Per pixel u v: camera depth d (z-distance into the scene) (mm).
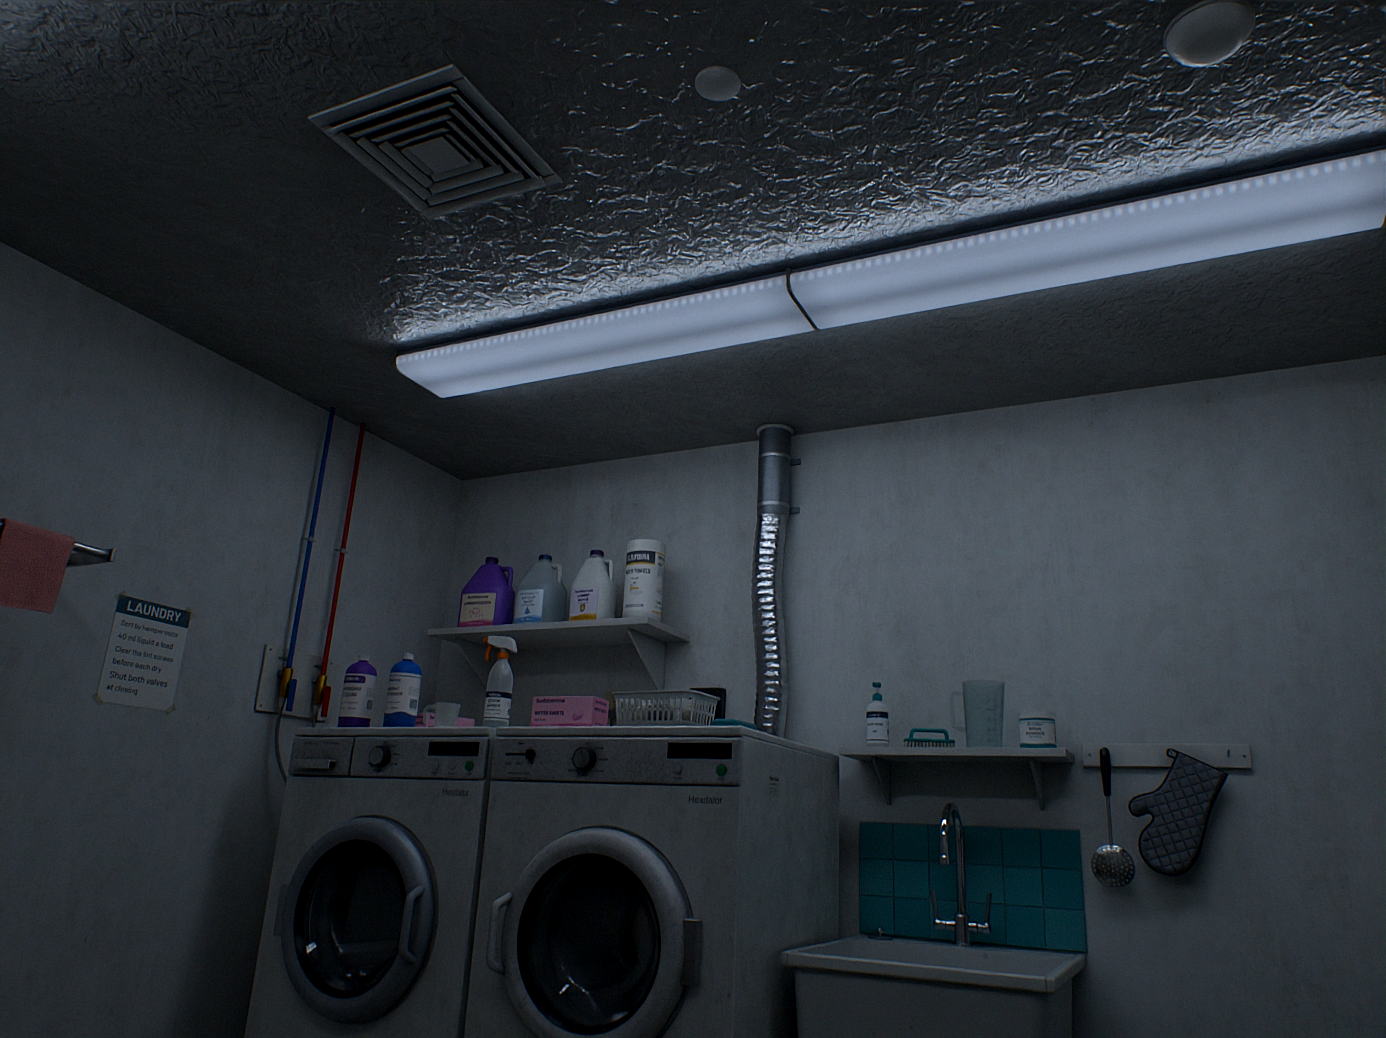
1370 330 2544
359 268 2491
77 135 2050
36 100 1954
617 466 3662
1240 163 1963
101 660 2585
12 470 2428
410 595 3649
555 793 2421
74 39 1795
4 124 2028
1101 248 2160
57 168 2159
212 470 2938
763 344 2770
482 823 2501
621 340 2666
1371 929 2323
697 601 3352
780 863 2390
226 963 2833
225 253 2454
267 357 2997
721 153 2008
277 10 1708
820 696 3068
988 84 1793
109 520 2639
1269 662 2571
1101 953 2545
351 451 3449
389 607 3547
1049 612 2845
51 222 2360
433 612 3754
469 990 2366
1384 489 2572
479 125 1958
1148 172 2002
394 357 2956
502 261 2429
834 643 3098
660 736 2353
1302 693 2520
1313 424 2689
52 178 2194
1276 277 2336
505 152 2033
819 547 3215
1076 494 2909
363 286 2573
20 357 2469
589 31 1719
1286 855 2435
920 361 2822
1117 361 2767
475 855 2469
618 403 3195
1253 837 2476
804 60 1760
